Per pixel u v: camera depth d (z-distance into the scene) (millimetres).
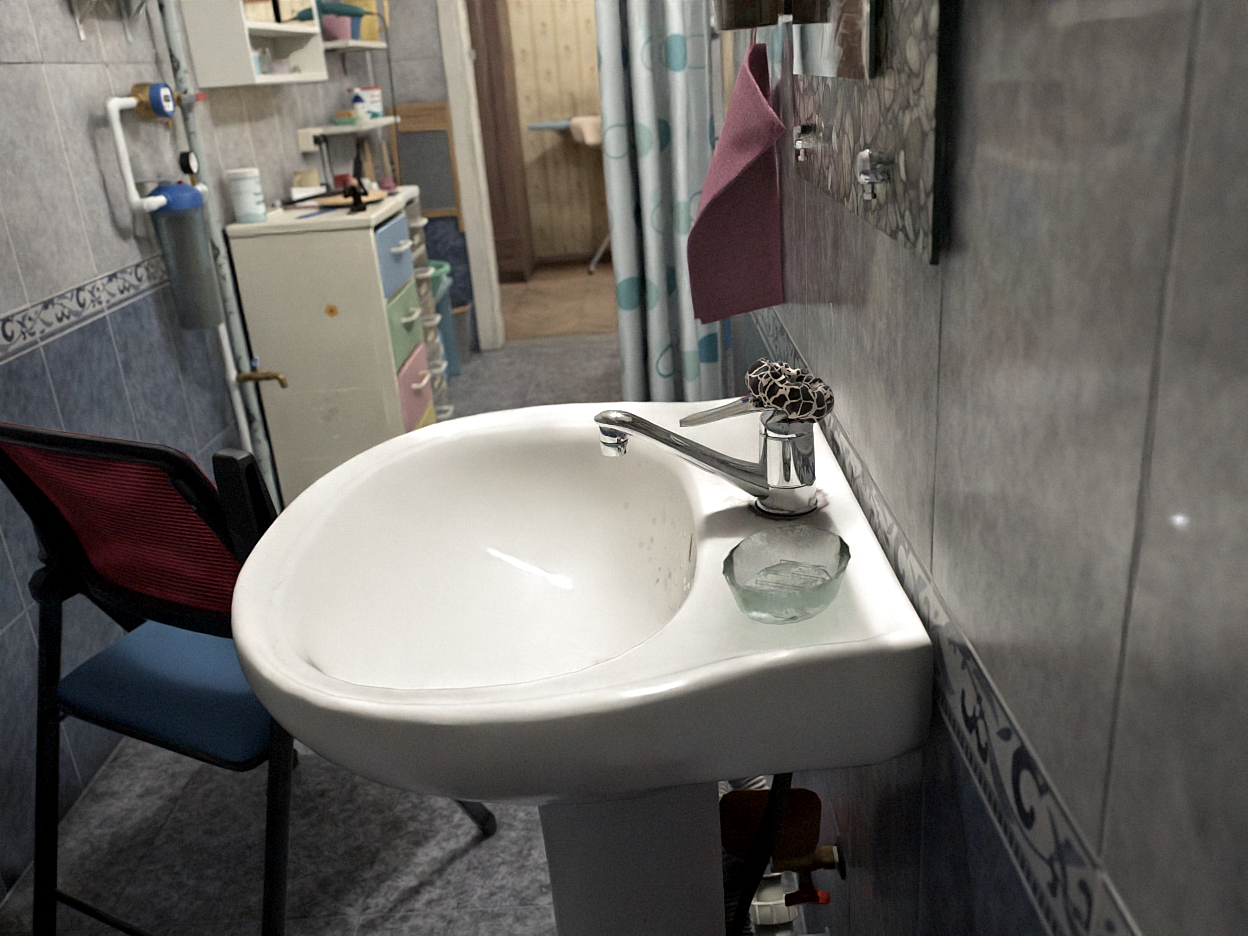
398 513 1035
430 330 3517
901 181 620
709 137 1908
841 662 635
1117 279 369
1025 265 457
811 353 1092
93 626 1978
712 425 1086
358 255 2724
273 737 1263
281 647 721
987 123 494
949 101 554
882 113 656
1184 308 324
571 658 968
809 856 1100
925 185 568
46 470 1301
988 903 579
